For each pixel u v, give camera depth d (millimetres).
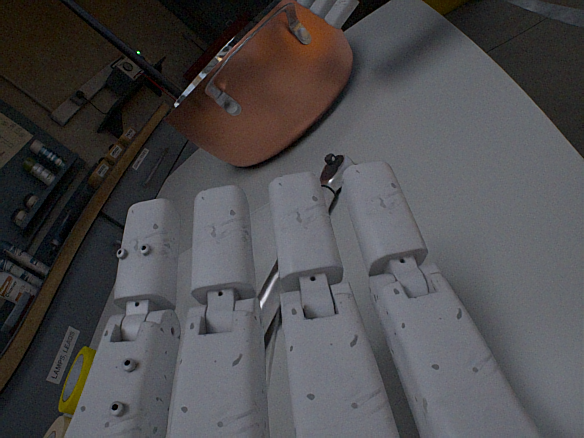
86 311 767
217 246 69
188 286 322
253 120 299
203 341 53
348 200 79
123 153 1030
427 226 162
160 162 1143
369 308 159
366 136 254
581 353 80
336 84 311
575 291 90
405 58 285
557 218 109
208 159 587
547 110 906
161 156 1152
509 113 158
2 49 1336
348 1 200
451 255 142
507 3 1405
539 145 133
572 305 89
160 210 77
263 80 274
